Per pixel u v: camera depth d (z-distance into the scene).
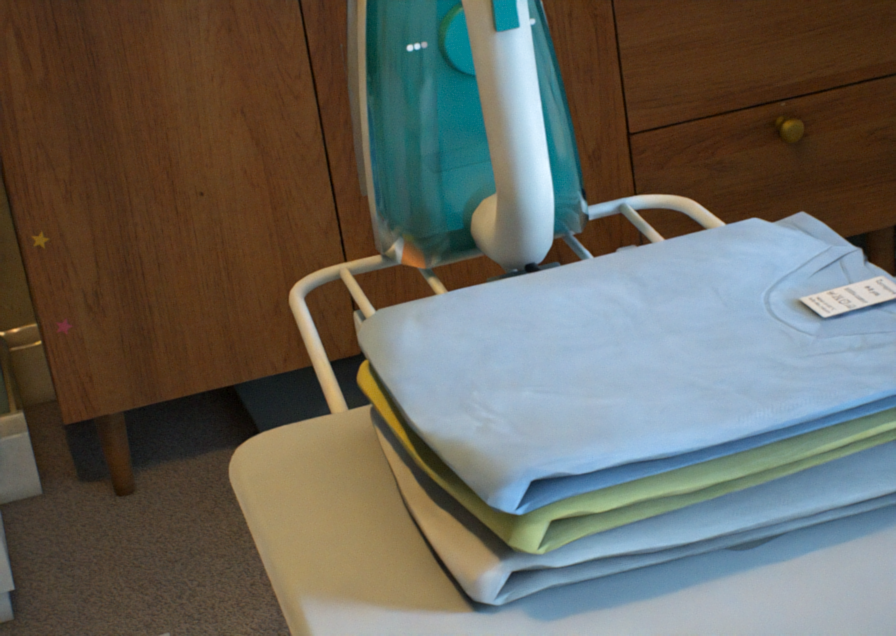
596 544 0.895
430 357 0.986
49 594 2.850
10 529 3.025
